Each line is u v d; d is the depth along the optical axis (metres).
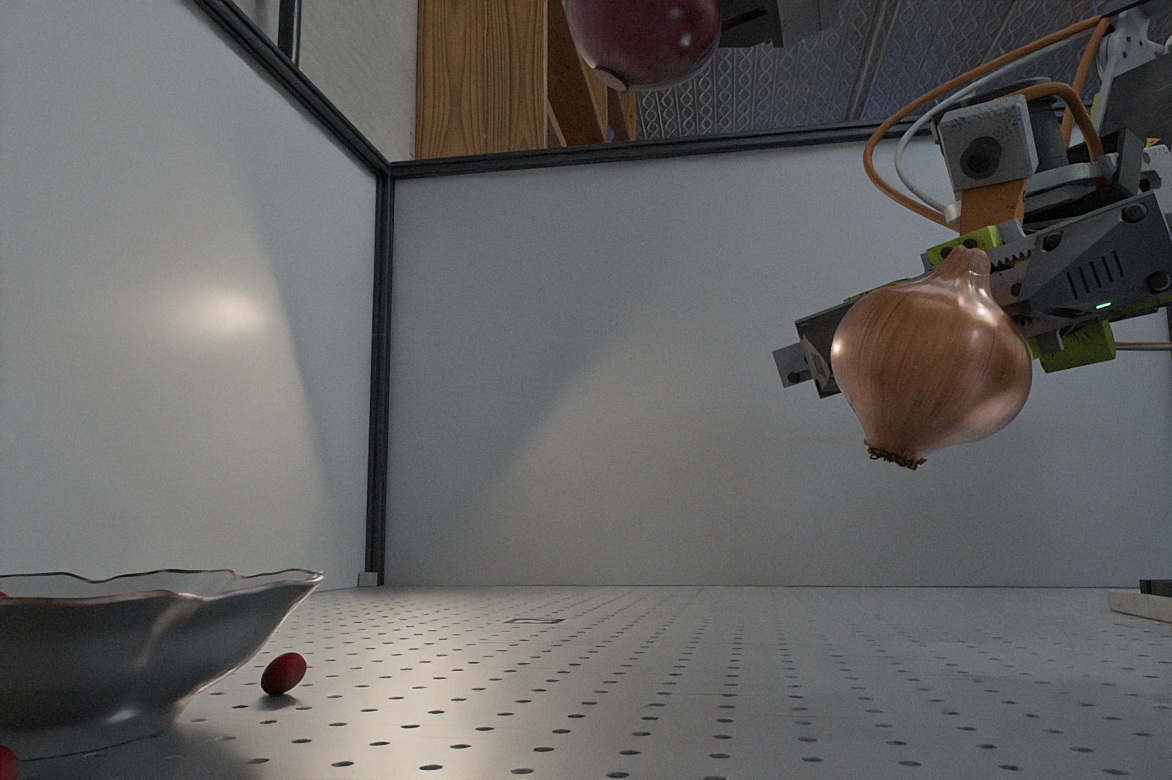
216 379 0.876
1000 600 0.852
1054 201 0.465
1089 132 0.486
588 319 1.208
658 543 1.146
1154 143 0.542
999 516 1.077
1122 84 0.592
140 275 0.772
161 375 0.795
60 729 0.258
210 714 0.321
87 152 0.716
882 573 1.091
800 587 1.084
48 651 0.230
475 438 1.212
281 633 0.597
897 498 1.101
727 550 1.129
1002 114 0.407
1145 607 0.662
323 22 1.632
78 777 0.238
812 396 1.138
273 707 0.333
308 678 0.402
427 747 0.267
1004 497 1.079
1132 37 0.621
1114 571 1.045
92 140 0.722
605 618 0.689
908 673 0.404
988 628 0.597
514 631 0.596
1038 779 0.229
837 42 4.260
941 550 1.083
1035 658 0.452
